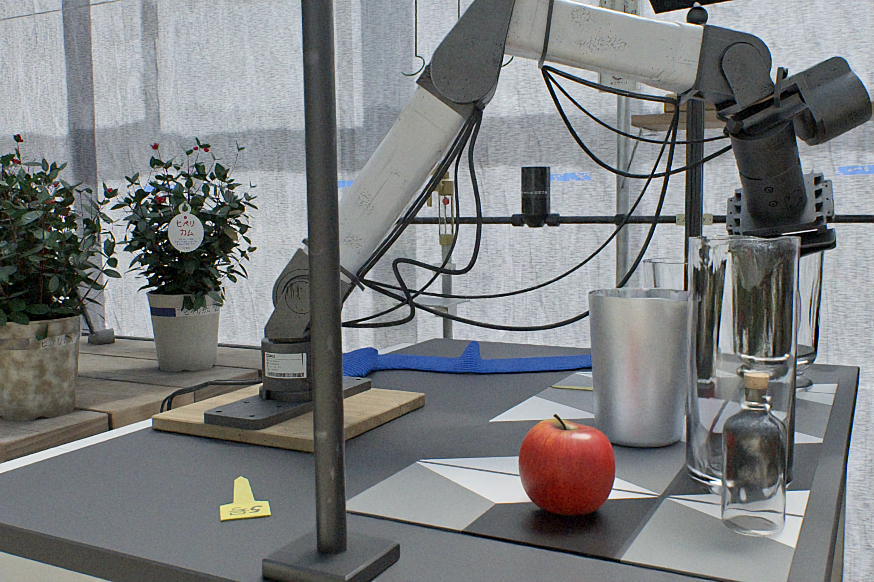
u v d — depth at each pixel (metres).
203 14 2.275
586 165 1.835
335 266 0.486
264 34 2.197
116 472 0.702
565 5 0.794
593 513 0.588
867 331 1.633
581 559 0.518
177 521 0.590
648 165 1.785
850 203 1.628
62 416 1.357
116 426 1.387
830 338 1.669
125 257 2.480
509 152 1.921
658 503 0.605
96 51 2.452
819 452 0.722
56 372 1.343
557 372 1.089
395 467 0.704
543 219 1.691
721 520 0.572
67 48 2.488
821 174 0.877
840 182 1.634
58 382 1.349
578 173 1.847
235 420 0.783
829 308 1.665
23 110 2.612
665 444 0.740
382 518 0.590
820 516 0.582
